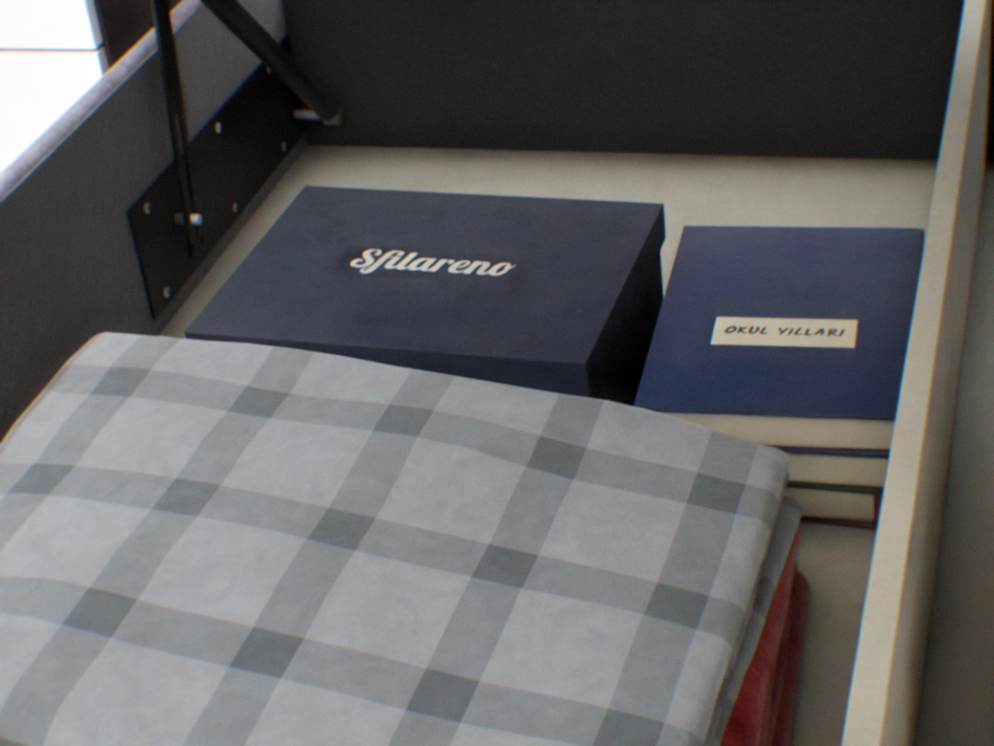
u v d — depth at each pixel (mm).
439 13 1943
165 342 1344
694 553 1140
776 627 1185
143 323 1720
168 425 1245
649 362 1425
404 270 1543
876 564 994
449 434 1222
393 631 1082
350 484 1187
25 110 1821
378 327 1469
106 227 1643
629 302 1505
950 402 1397
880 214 1801
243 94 1895
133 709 1038
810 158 1918
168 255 1753
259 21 1933
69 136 1572
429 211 1629
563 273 1510
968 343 1592
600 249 1538
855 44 1839
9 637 1083
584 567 1127
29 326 1527
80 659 1068
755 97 1899
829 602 1326
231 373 1299
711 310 1481
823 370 1390
